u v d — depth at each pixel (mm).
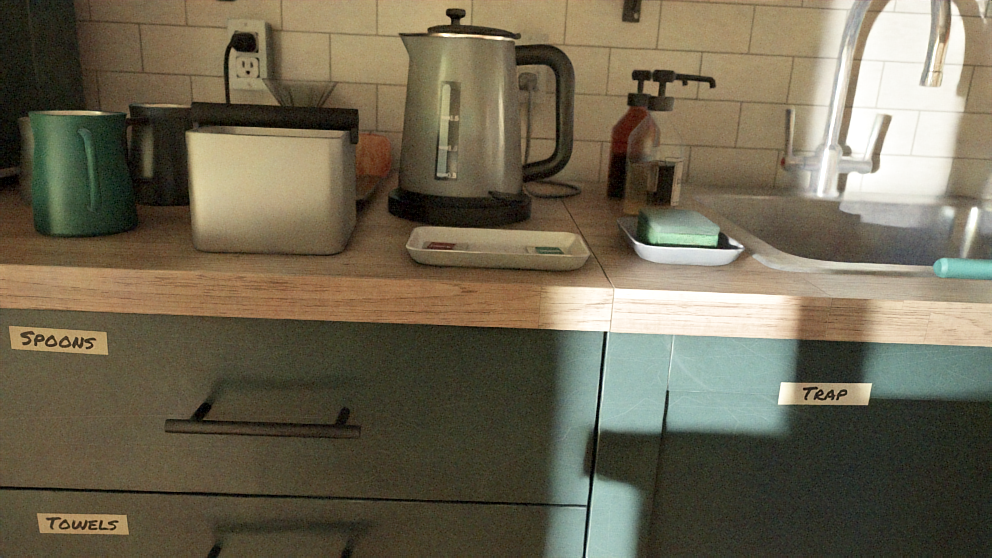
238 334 646
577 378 664
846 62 1131
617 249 759
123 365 652
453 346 653
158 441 674
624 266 693
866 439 696
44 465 679
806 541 727
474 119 816
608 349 656
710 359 661
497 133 831
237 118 690
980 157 1238
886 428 693
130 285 611
